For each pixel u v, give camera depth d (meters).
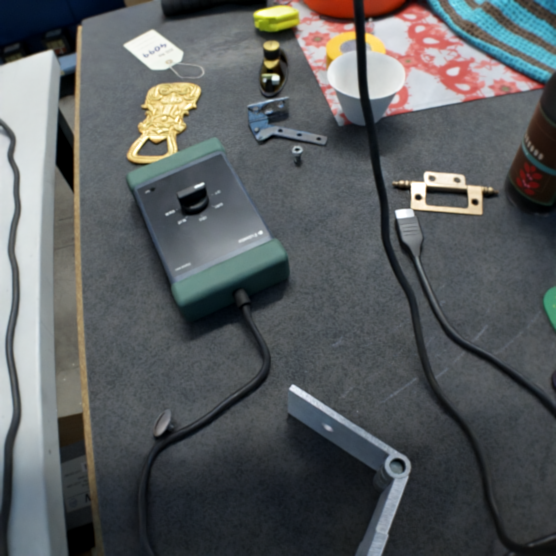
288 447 0.341
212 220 0.400
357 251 0.413
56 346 1.292
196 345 0.385
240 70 0.545
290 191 0.451
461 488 0.315
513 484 0.312
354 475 0.327
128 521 0.325
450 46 0.535
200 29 0.596
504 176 0.438
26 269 0.413
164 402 0.365
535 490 0.308
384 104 0.443
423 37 0.547
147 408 0.364
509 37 0.515
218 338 0.387
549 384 0.342
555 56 0.496
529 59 0.497
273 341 0.381
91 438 0.368
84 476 0.783
